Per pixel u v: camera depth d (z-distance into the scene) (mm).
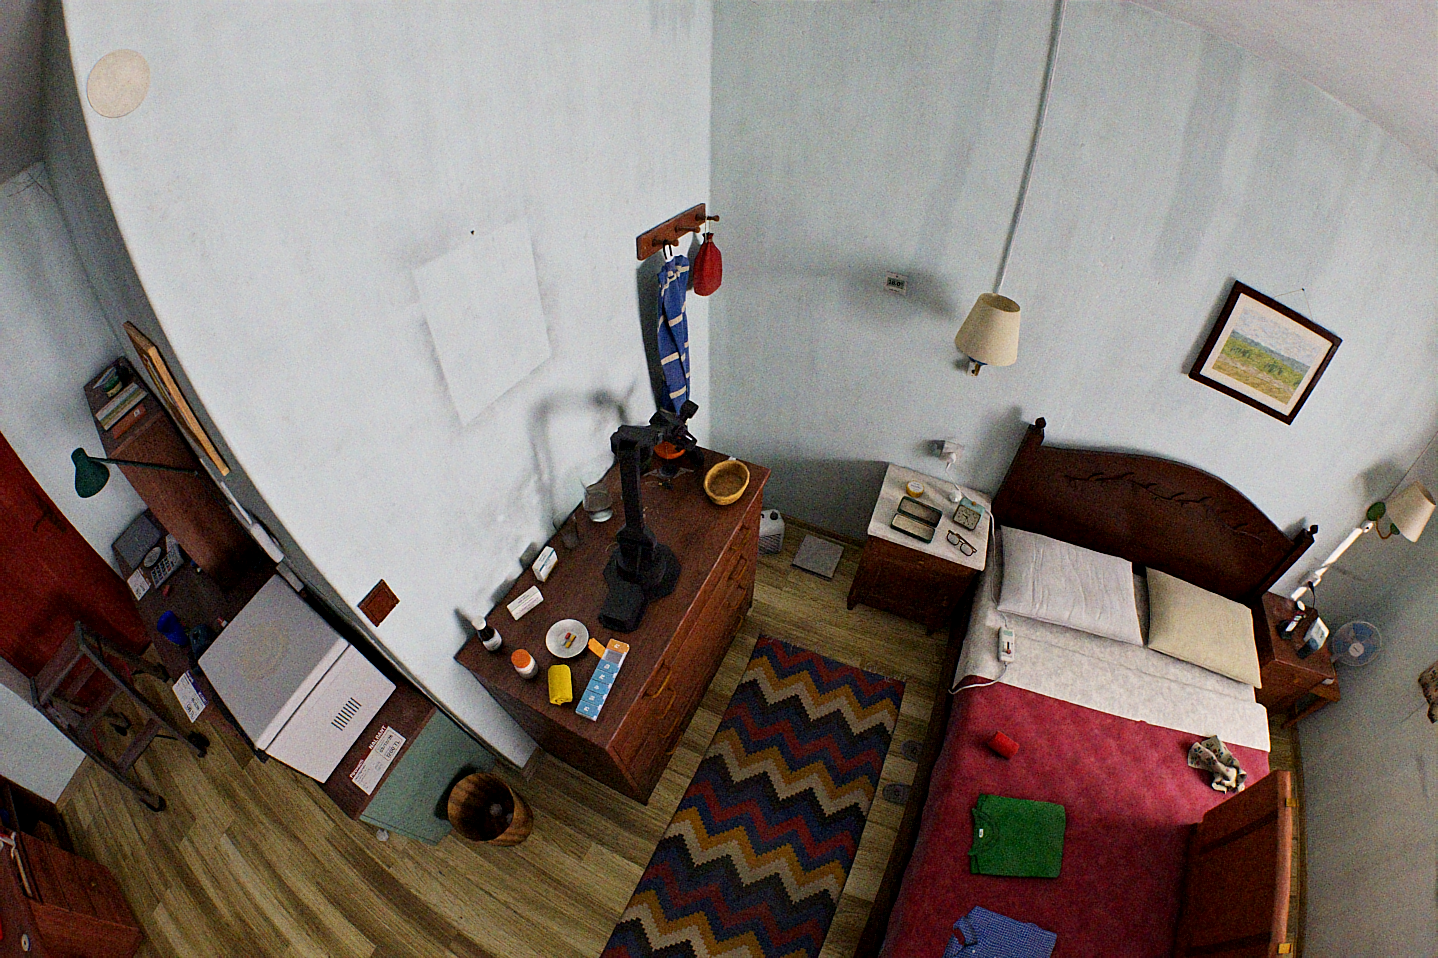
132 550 1371
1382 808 829
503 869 1449
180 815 1210
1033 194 1303
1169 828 1092
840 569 2509
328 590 928
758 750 1862
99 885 685
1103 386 1571
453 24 638
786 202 1656
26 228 679
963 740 1403
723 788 1748
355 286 706
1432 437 881
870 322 1827
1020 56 1057
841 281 1770
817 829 1635
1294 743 1559
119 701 1465
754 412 2332
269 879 1176
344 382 747
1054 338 1557
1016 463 1842
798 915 1401
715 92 1480
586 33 925
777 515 2433
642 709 1300
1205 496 1540
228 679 956
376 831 1455
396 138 659
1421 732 796
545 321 1213
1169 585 1702
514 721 1580
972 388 1817
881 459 2205
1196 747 1244
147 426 967
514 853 1500
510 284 1057
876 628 2273
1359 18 238
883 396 2004
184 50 283
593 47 966
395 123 644
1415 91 277
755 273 1886
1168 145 1009
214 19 295
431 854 1439
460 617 1214
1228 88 808
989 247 1471
